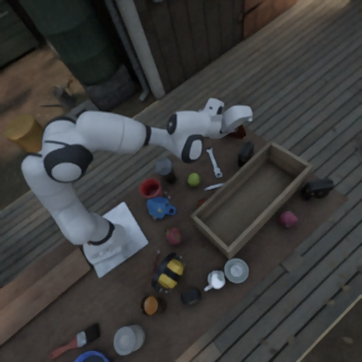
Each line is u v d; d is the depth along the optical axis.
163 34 2.238
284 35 2.805
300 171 0.990
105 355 0.921
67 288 1.066
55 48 2.162
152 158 2.333
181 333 0.900
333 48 2.530
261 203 1.048
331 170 1.874
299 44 2.670
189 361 1.511
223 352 1.462
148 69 2.368
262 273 0.939
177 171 1.267
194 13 2.292
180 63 2.581
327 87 2.286
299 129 2.127
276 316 1.489
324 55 2.509
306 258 1.610
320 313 1.449
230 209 1.066
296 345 1.400
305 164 0.935
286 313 1.485
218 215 1.065
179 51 2.471
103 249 1.061
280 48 2.709
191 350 1.501
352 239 1.606
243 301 1.569
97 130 0.596
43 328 1.022
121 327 0.956
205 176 1.215
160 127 2.516
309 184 0.946
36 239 2.166
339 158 1.908
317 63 2.469
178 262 0.958
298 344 1.401
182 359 1.489
